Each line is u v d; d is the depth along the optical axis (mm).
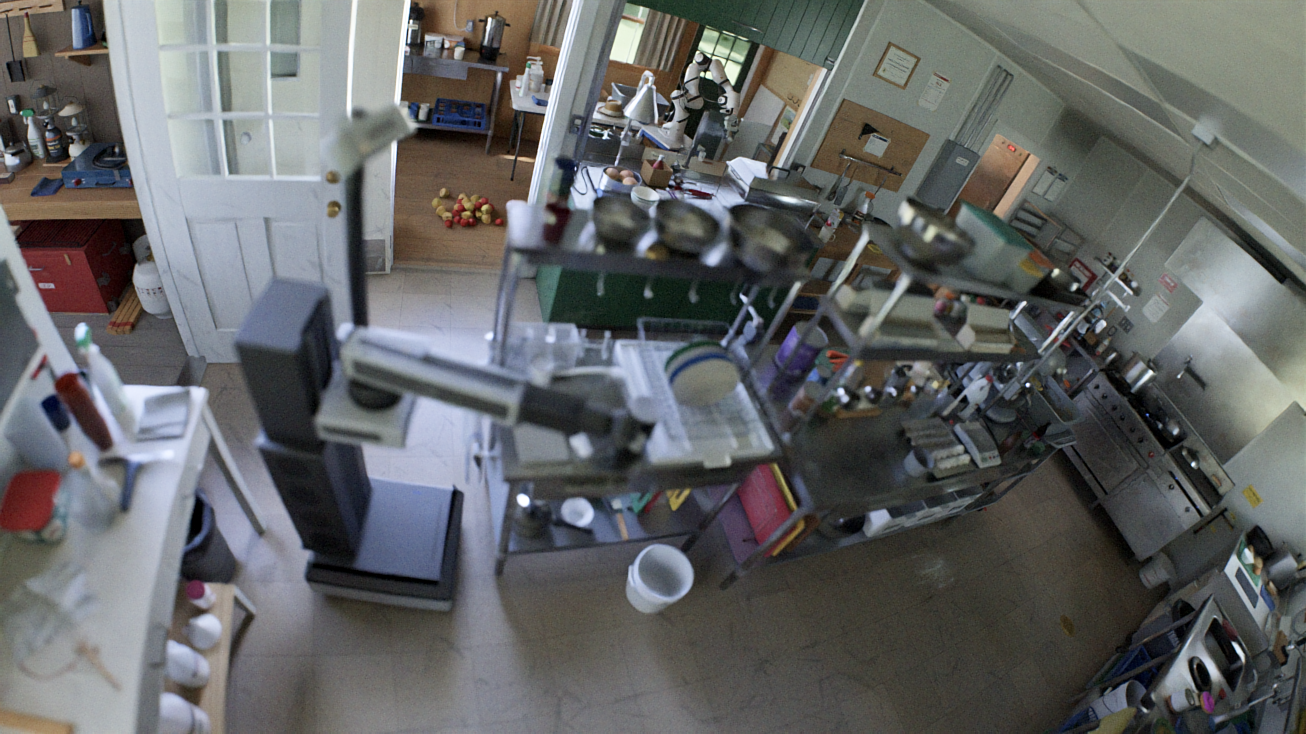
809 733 1858
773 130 5291
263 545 1717
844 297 1682
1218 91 843
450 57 3988
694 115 5671
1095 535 3428
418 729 1472
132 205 1715
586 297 3047
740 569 2117
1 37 1204
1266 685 1403
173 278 1846
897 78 3127
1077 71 1992
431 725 1499
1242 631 1949
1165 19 727
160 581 899
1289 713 894
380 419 1188
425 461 2287
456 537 1876
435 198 3774
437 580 1671
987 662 2319
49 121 1549
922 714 2022
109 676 653
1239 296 2419
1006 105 3505
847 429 2029
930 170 3817
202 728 980
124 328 2044
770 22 2626
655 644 2004
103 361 985
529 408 1198
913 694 2096
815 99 3119
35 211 1502
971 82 3277
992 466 2166
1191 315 3312
